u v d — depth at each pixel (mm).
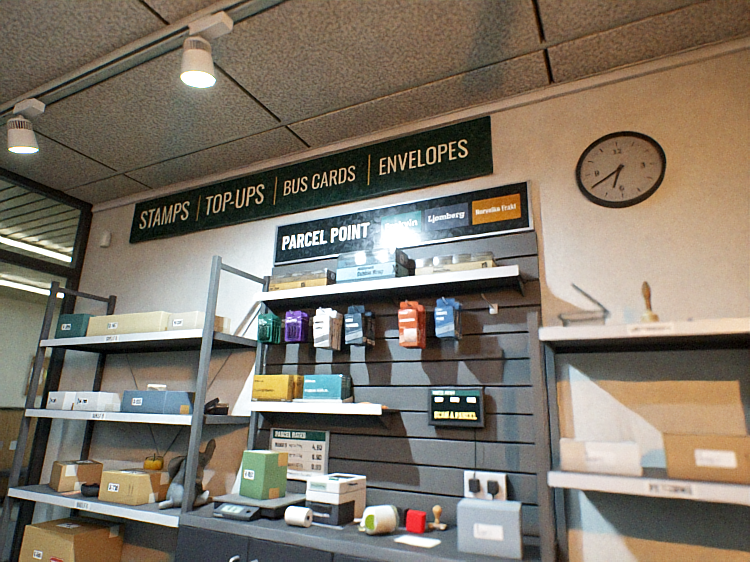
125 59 1860
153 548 2349
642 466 1510
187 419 1935
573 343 1635
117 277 3023
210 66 1615
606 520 1539
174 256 2825
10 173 2881
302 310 2273
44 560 2172
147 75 2002
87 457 2707
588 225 1795
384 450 1914
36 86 2091
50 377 2996
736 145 1639
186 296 2692
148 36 1771
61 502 2152
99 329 2402
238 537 1660
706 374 1516
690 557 1422
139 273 2934
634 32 1708
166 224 2867
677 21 1655
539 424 1343
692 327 1231
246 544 1639
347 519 1706
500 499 1649
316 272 2124
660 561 1452
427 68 1916
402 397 1936
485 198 1982
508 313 1827
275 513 1738
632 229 1722
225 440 2314
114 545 2306
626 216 1742
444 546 1459
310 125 2318
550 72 1956
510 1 1595
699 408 1503
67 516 2683
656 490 1180
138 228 2982
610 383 1631
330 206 2383
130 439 2610
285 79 2003
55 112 2276
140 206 3030
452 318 1756
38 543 2215
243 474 1923
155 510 1937
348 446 1989
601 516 1548
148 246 2960
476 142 2051
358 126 2315
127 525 2463
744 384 1467
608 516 1540
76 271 3183
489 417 1762
